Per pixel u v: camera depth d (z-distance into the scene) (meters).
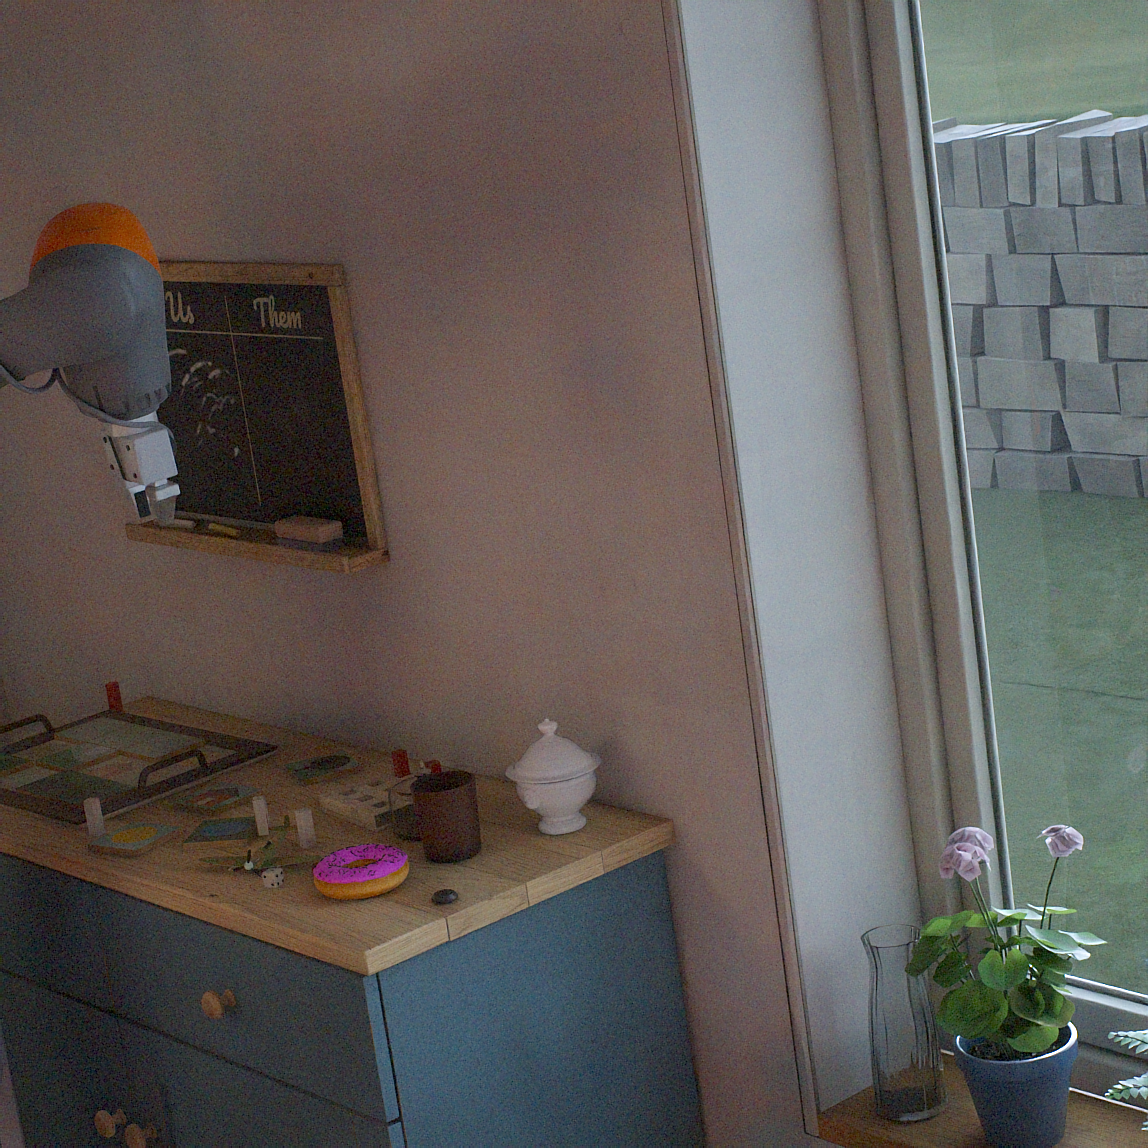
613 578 3.101
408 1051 2.928
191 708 3.860
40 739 3.768
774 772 2.990
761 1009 3.108
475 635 3.325
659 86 2.834
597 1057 3.107
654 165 2.871
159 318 2.753
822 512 2.995
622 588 3.094
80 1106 3.484
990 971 2.867
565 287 3.029
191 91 3.471
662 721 3.103
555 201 3.004
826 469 2.993
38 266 2.716
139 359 2.745
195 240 3.555
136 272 2.712
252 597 3.681
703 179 2.834
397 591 3.423
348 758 3.498
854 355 3.003
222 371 3.564
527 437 3.148
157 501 2.791
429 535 3.341
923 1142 2.981
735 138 2.856
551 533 3.162
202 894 3.104
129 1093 3.354
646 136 2.868
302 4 3.251
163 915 3.169
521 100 3.003
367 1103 2.940
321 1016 2.964
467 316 3.173
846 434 3.007
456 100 3.086
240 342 3.514
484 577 3.280
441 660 3.391
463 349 3.195
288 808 3.363
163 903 3.160
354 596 3.497
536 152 3.007
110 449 2.829
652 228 2.899
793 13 2.892
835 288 2.973
